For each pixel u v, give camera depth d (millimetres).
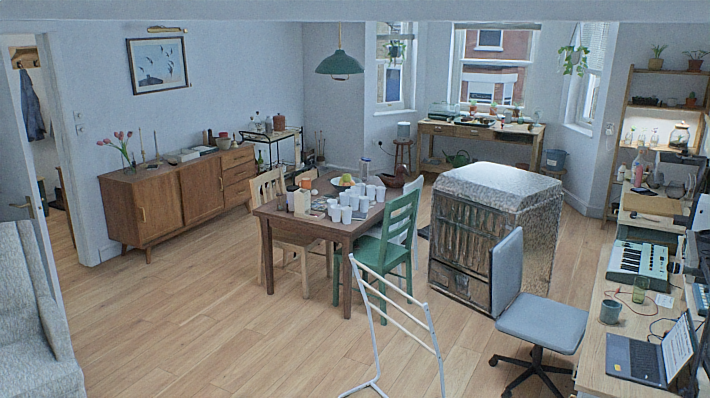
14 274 2640
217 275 4381
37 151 5852
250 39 5898
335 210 3540
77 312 3839
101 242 4595
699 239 2617
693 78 4825
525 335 2798
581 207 5733
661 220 3181
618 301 2582
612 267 2821
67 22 4003
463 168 4018
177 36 4935
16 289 2643
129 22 4482
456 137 6970
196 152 4971
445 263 3991
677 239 3100
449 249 3907
